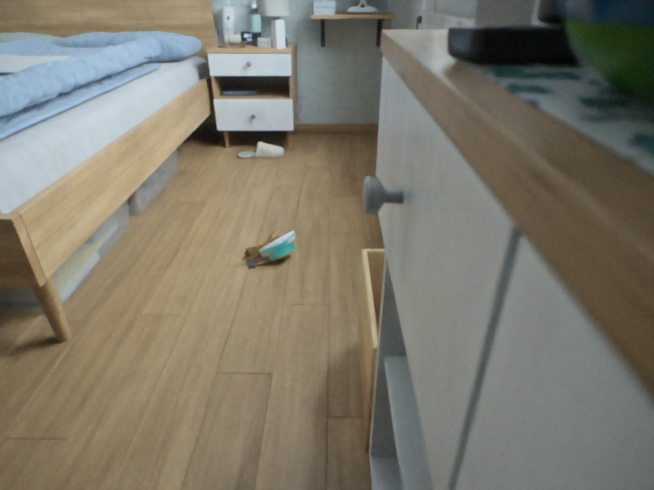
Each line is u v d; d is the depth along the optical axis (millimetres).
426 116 254
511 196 129
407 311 312
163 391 1037
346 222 1786
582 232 92
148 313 1286
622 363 83
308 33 2616
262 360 1122
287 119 2482
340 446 911
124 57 1740
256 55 2312
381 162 480
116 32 2587
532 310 119
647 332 73
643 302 74
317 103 2823
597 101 164
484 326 156
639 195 92
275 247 1469
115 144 1409
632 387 80
